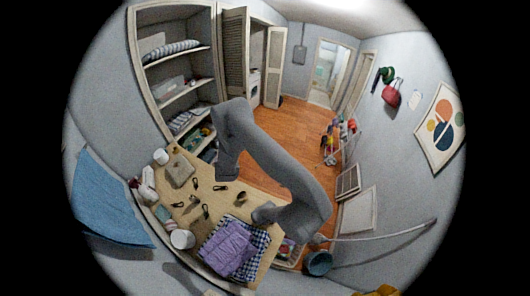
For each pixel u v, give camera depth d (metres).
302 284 0.427
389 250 0.220
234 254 0.312
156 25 0.297
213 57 0.851
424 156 0.239
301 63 2.520
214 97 1.233
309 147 2.066
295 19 1.550
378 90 0.977
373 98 1.125
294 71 2.851
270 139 0.154
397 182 0.485
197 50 0.728
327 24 1.303
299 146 2.069
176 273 0.158
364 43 1.182
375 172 0.850
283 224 0.129
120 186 0.208
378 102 0.990
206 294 0.129
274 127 2.386
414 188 0.277
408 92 0.399
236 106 0.192
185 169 0.611
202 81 0.949
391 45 0.416
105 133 0.225
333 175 1.678
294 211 0.135
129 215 0.150
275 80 2.304
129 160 0.451
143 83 0.396
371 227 0.545
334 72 3.460
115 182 0.183
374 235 0.465
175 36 0.570
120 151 0.366
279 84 2.321
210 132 1.438
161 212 0.439
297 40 2.126
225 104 0.191
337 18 0.827
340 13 0.619
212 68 0.944
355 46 1.508
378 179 0.763
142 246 0.117
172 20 0.394
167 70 0.746
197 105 1.268
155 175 0.594
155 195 0.469
